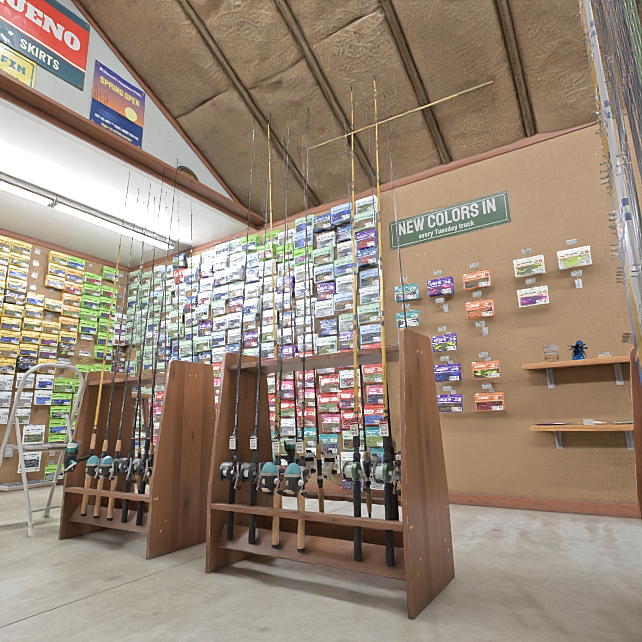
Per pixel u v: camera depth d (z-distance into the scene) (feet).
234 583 5.157
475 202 10.487
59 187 11.688
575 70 8.757
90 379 8.132
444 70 9.302
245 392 6.518
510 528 7.388
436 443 5.266
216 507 5.625
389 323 11.265
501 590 4.760
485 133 10.207
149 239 14.506
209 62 10.326
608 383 8.464
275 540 5.192
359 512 4.725
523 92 9.334
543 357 9.147
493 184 10.340
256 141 11.707
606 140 3.812
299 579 5.237
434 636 3.791
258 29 9.462
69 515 7.505
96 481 7.969
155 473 6.405
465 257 10.403
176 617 4.285
